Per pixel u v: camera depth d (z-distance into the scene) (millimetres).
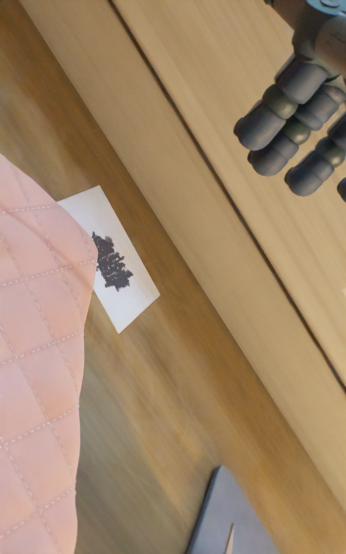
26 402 213
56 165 356
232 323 459
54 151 361
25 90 363
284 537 394
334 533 459
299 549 403
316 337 430
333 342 428
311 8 268
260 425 432
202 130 395
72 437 226
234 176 401
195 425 362
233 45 376
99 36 408
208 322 433
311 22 270
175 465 329
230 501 350
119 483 286
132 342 344
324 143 330
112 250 367
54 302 237
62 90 400
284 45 372
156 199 437
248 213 408
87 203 366
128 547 274
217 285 451
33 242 238
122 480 289
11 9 389
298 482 444
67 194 353
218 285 451
